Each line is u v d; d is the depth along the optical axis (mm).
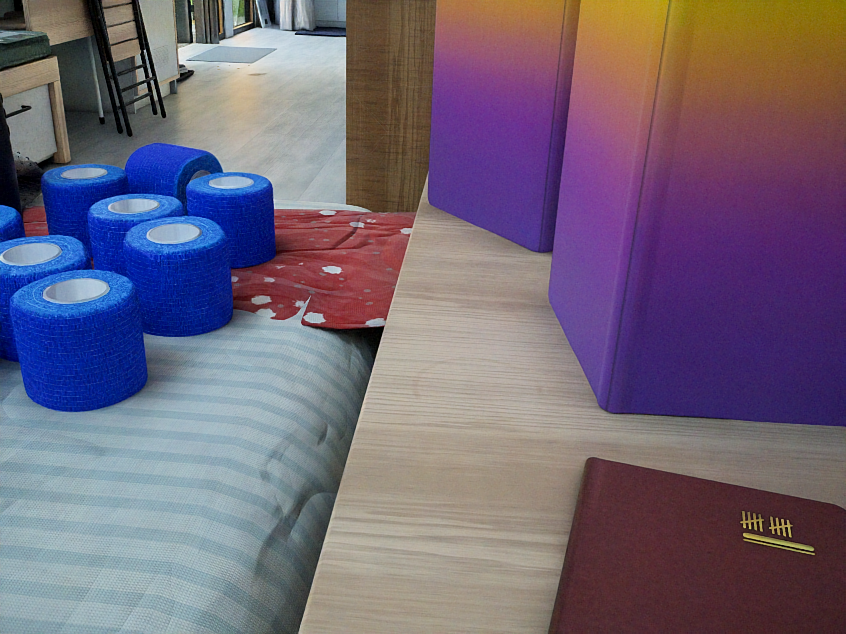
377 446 323
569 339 412
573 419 347
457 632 238
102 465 335
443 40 559
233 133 3430
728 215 313
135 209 497
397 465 312
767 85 292
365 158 749
